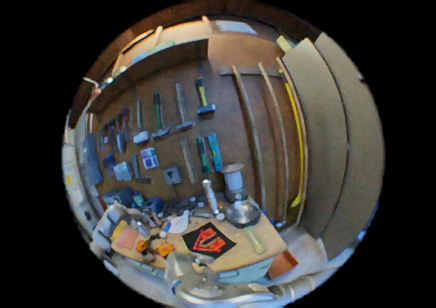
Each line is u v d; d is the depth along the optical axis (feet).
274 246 0.726
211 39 1.535
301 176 2.378
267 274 1.309
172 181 1.905
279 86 2.079
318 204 2.102
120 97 1.491
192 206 1.899
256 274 0.971
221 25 1.526
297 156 2.505
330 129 1.476
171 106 1.859
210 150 2.146
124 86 1.315
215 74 1.845
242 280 1.012
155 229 1.219
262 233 0.976
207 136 2.086
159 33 1.062
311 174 2.470
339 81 0.622
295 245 2.114
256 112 2.133
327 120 1.488
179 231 1.203
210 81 1.869
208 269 0.365
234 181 1.666
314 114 1.858
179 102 1.748
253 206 1.475
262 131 2.228
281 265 1.547
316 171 2.237
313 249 1.457
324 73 0.884
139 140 1.654
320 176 2.076
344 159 1.173
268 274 1.238
